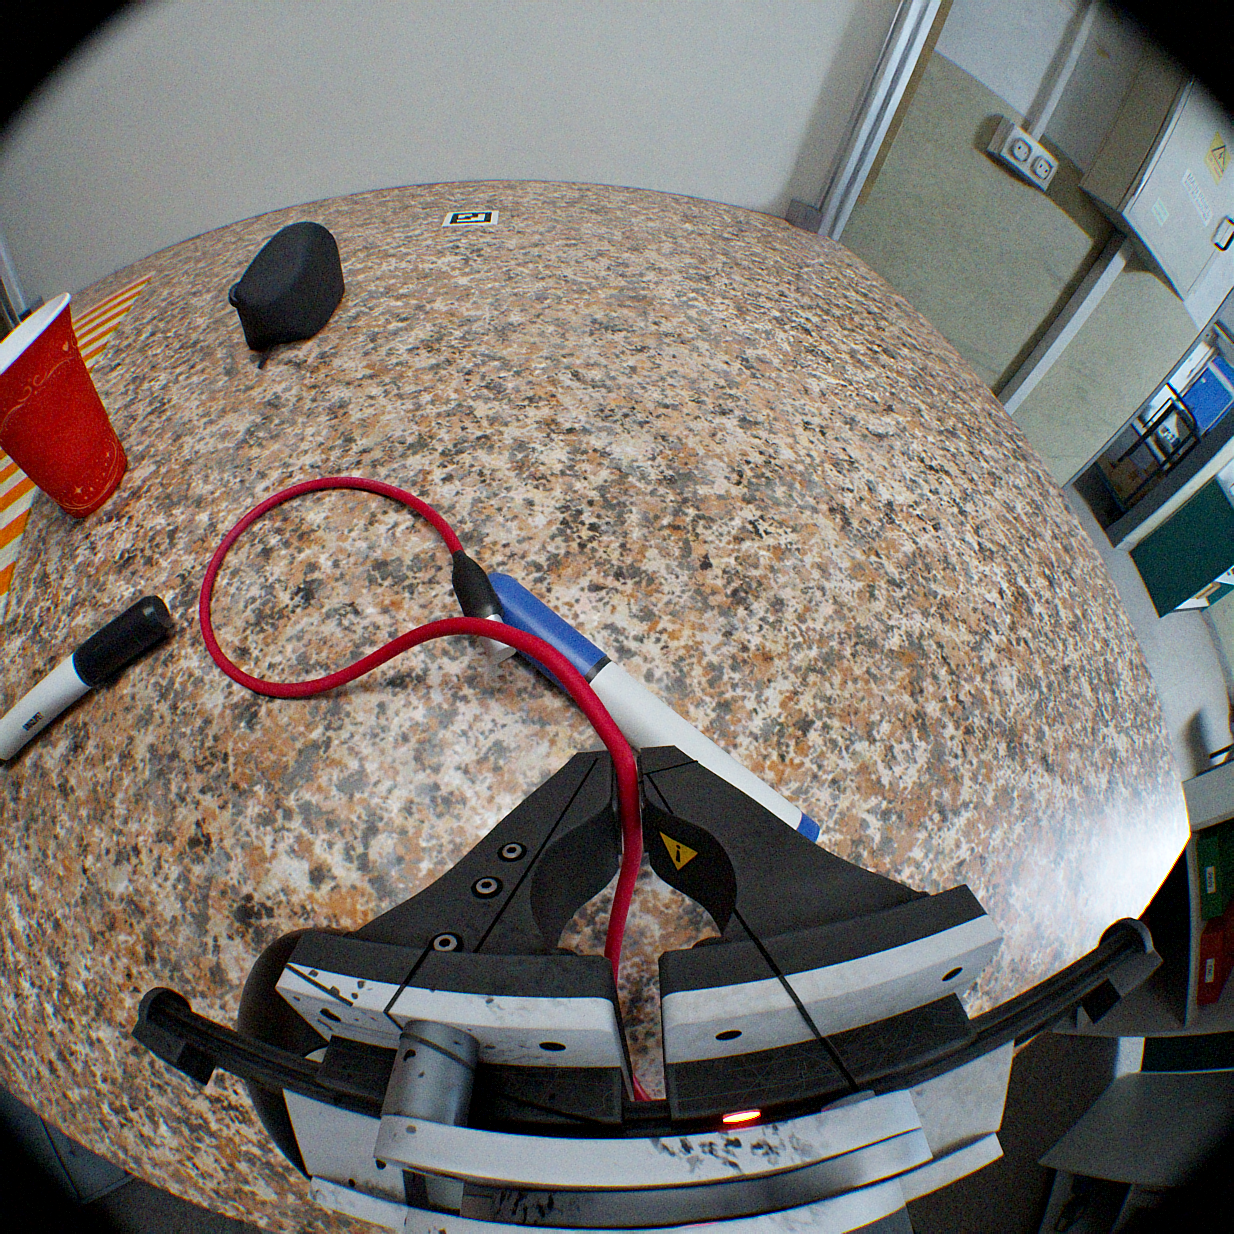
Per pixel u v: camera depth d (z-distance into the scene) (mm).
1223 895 387
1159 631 1646
